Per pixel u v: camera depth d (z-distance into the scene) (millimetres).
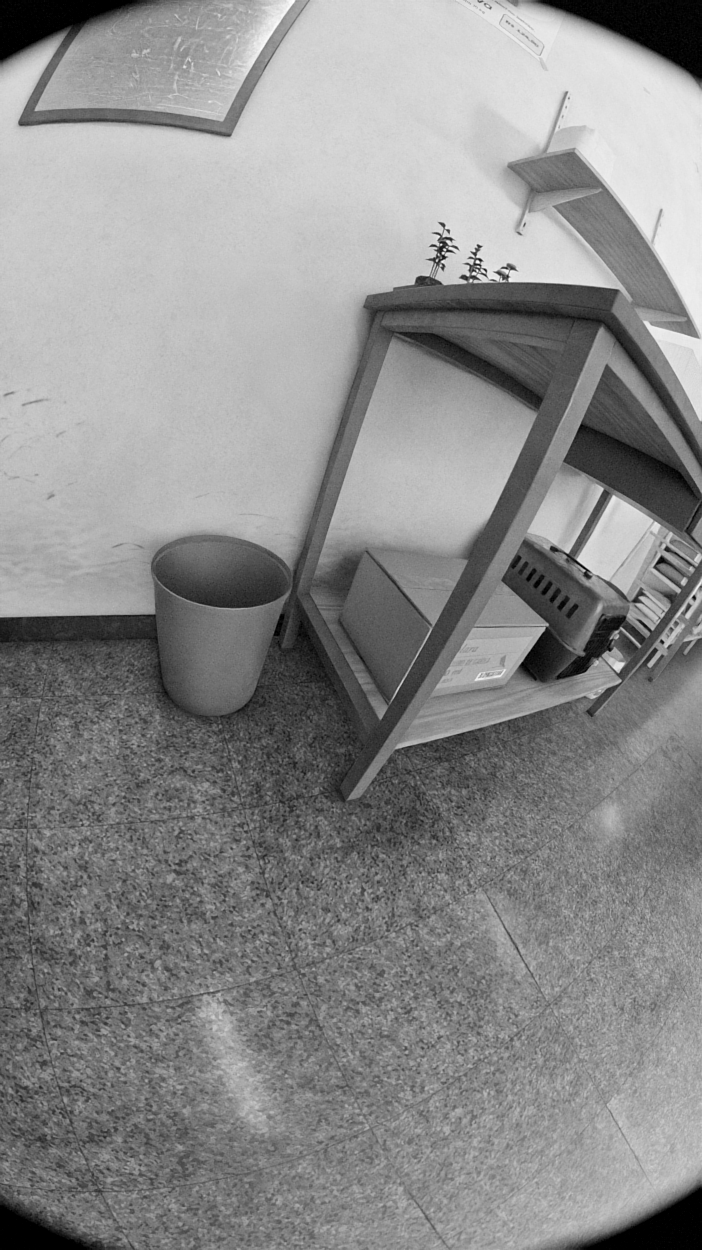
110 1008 310
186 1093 242
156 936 428
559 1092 274
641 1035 343
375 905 575
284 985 425
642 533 1591
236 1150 181
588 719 1239
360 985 449
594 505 1277
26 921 354
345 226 457
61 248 313
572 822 830
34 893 394
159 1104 213
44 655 763
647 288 551
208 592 871
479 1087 303
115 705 740
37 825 482
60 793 546
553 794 898
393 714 583
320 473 826
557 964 509
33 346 411
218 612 604
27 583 694
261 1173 153
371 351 601
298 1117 247
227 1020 356
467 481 989
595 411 612
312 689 972
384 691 722
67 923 384
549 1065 326
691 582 898
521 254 555
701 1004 367
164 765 677
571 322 263
